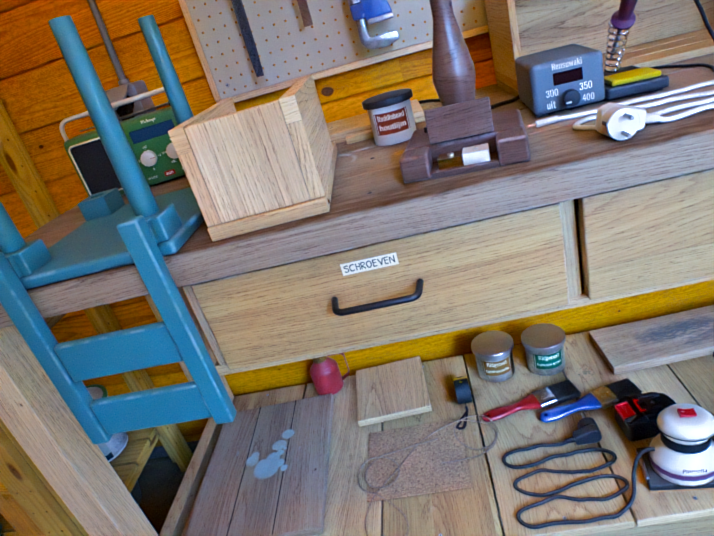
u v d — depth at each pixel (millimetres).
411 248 605
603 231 584
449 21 595
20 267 638
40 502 1024
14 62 1109
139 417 711
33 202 1171
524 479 971
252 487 1110
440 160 602
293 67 1068
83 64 538
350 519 995
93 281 634
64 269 632
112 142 572
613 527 849
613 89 699
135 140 1006
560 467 973
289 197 600
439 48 608
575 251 617
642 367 1136
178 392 686
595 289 618
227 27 1038
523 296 627
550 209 575
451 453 1071
